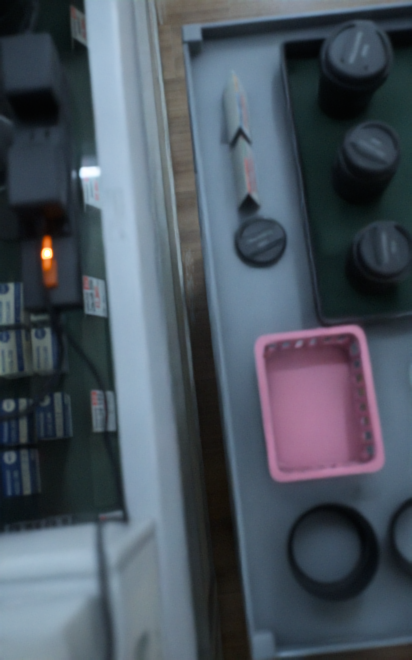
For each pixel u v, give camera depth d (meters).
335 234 0.670
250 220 0.672
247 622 0.639
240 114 0.668
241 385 0.646
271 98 0.709
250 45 0.723
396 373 0.645
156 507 0.488
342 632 0.598
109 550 0.307
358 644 0.579
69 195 0.514
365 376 0.600
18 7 0.843
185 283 1.478
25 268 0.503
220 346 0.636
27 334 0.820
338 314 0.653
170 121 1.561
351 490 0.623
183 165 1.537
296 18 0.711
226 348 0.654
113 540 0.339
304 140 0.692
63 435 0.777
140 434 0.499
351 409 0.635
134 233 0.533
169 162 1.443
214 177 0.692
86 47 0.924
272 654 0.577
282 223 0.680
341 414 0.634
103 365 0.830
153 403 0.507
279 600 0.605
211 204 0.685
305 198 0.678
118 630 0.298
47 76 0.500
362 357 0.604
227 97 0.695
